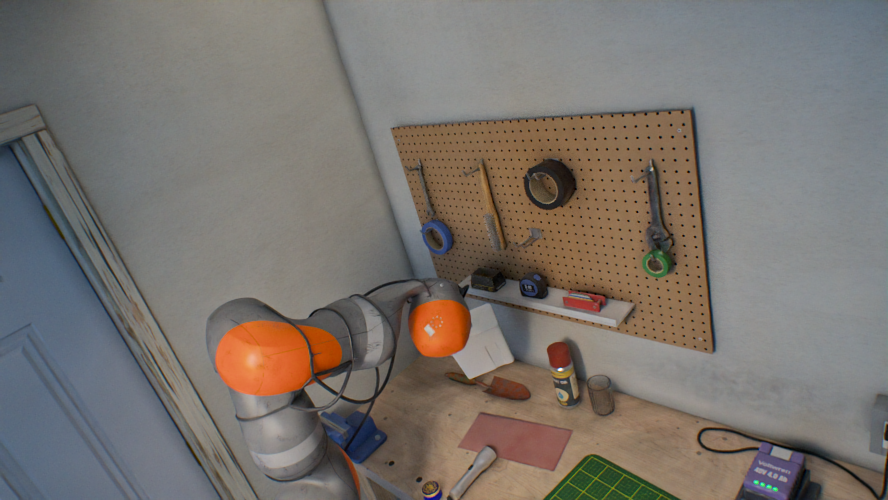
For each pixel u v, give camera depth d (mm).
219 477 1657
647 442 1464
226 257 1601
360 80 1779
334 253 1855
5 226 1322
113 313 1441
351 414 1791
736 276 1228
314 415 1017
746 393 1355
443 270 1927
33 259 1369
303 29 1688
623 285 1425
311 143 1751
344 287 1898
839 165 988
